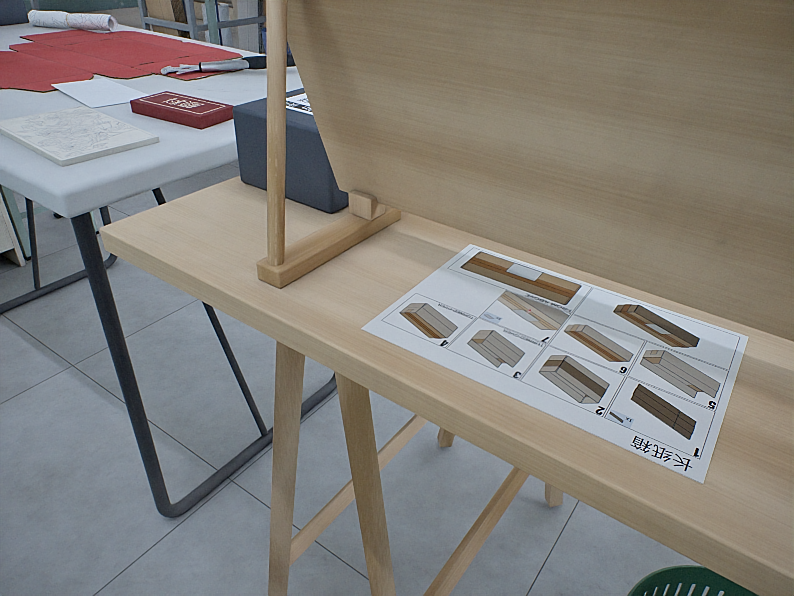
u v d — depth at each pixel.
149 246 0.466
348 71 0.387
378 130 0.414
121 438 1.304
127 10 4.516
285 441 0.628
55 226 2.138
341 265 0.451
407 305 0.407
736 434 0.315
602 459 0.297
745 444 0.309
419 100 0.369
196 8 6.048
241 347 1.587
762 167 0.273
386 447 0.991
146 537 1.102
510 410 0.324
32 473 1.216
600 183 0.335
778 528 0.266
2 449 1.267
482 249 0.479
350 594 1.023
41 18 1.398
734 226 0.305
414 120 0.385
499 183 0.383
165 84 1.008
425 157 0.406
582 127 0.314
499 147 0.359
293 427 0.615
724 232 0.312
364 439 0.542
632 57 0.270
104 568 1.048
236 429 1.337
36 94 0.930
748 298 0.335
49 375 1.468
